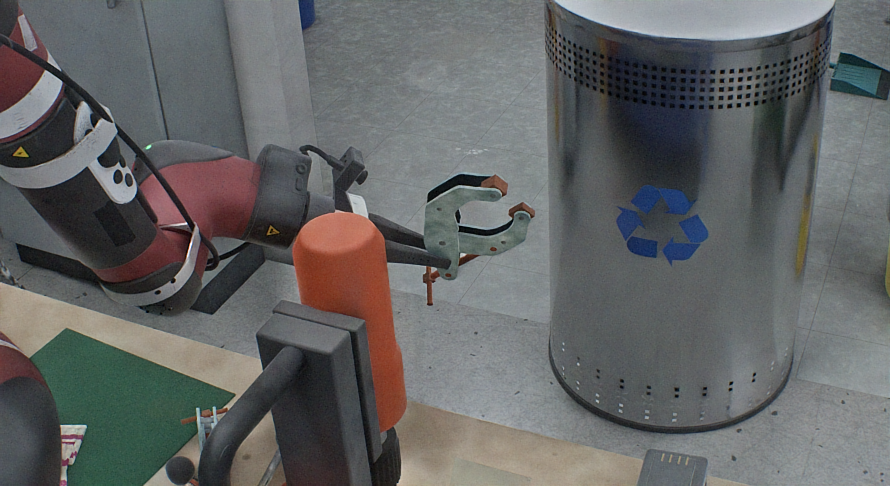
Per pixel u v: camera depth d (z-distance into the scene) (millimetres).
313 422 951
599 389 2599
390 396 1003
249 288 3165
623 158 2238
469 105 3993
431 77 4201
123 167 978
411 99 4061
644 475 1258
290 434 974
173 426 1448
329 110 4034
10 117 865
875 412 2559
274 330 925
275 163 1209
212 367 1549
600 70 2172
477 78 4169
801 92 2160
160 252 1042
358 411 959
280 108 2954
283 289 3151
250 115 3012
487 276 3139
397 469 1073
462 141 3780
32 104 870
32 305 1697
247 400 859
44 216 965
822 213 3282
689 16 2121
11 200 3143
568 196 2419
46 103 881
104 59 2678
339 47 4485
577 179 2363
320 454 971
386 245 1236
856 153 3560
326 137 3867
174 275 1065
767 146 2181
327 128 3921
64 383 1532
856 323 2842
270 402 871
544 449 1376
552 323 2727
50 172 911
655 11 2149
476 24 4586
